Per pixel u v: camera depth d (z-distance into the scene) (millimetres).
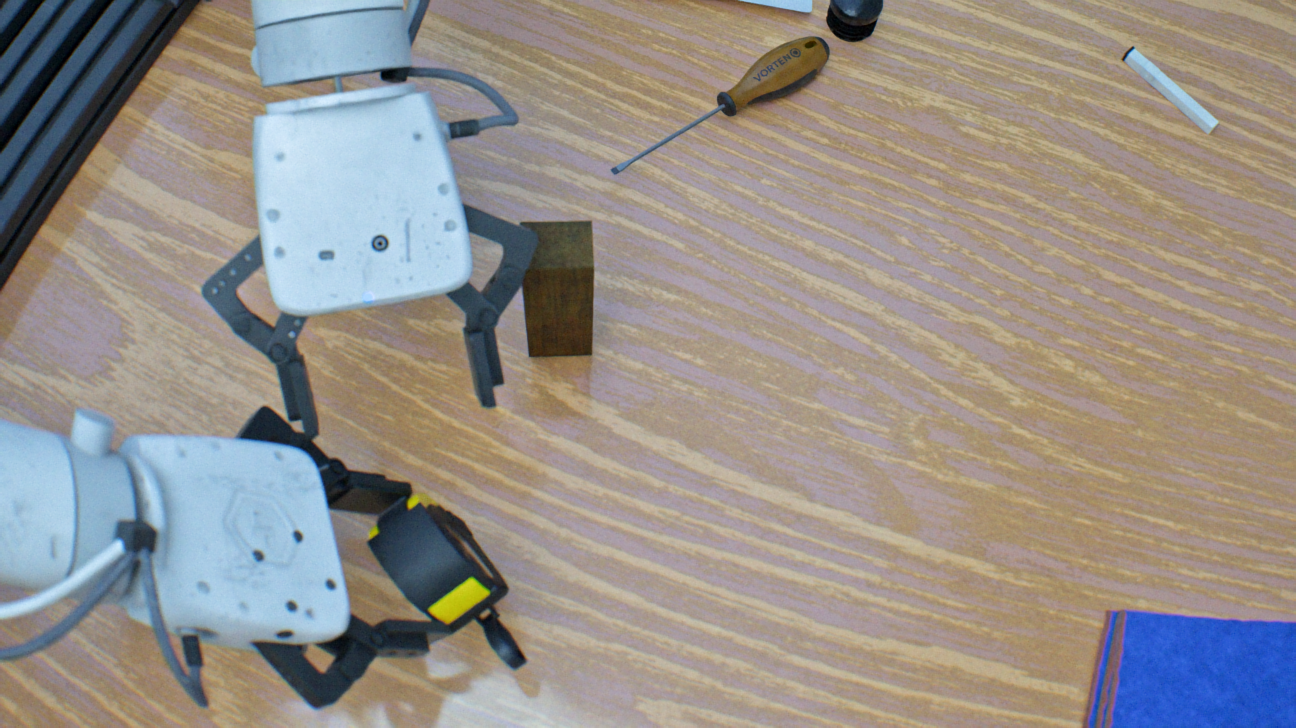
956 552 679
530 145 834
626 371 737
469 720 583
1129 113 905
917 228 824
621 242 794
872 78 901
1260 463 726
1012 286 801
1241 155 890
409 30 602
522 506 673
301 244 534
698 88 879
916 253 811
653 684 611
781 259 799
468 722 582
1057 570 674
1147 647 632
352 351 722
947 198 841
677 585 652
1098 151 879
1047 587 666
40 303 704
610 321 757
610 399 724
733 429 719
